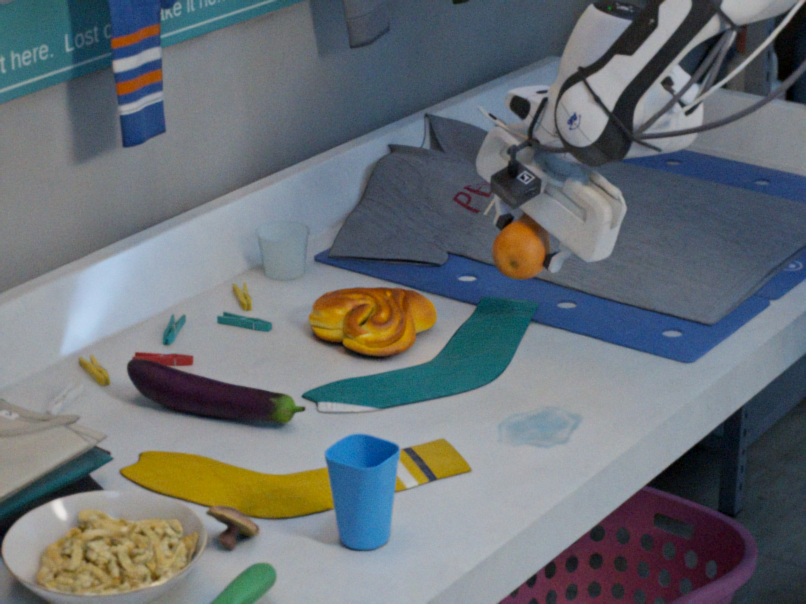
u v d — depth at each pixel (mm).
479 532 1874
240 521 1822
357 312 2255
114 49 2220
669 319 2337
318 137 2759
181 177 2531
